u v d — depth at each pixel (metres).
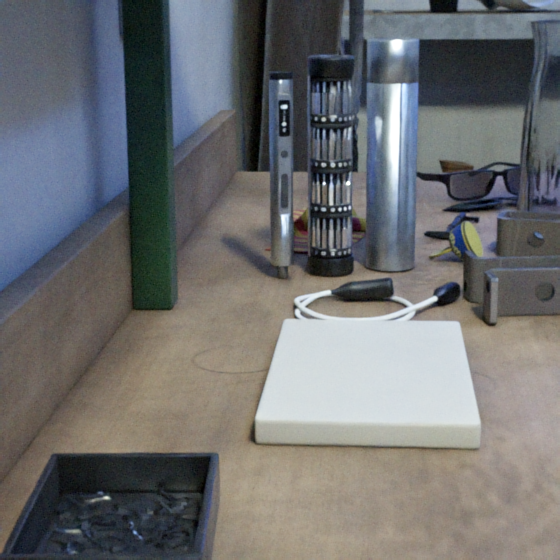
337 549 0.544
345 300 0.959
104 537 0.541
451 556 0.536
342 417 0.663
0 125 0.690
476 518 0.574
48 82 0.787
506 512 0.580
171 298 0.933
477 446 0.656
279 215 1.010
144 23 0.884
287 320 0.850
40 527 0.546
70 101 0.843
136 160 0.908
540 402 0.728
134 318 0.913
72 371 0.756
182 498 0.582
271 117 0.994
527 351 0.826
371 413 0.669
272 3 1.670
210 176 1.349
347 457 0.647
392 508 0.585
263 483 0.615
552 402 0.728
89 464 0.588
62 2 0.819
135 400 0.737
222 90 1.632
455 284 0.952
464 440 0.655
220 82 1.611
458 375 0.731
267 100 1.682
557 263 0.942
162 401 0.735
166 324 0.897
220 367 0.798
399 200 1.032
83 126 0.880
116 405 0.728
